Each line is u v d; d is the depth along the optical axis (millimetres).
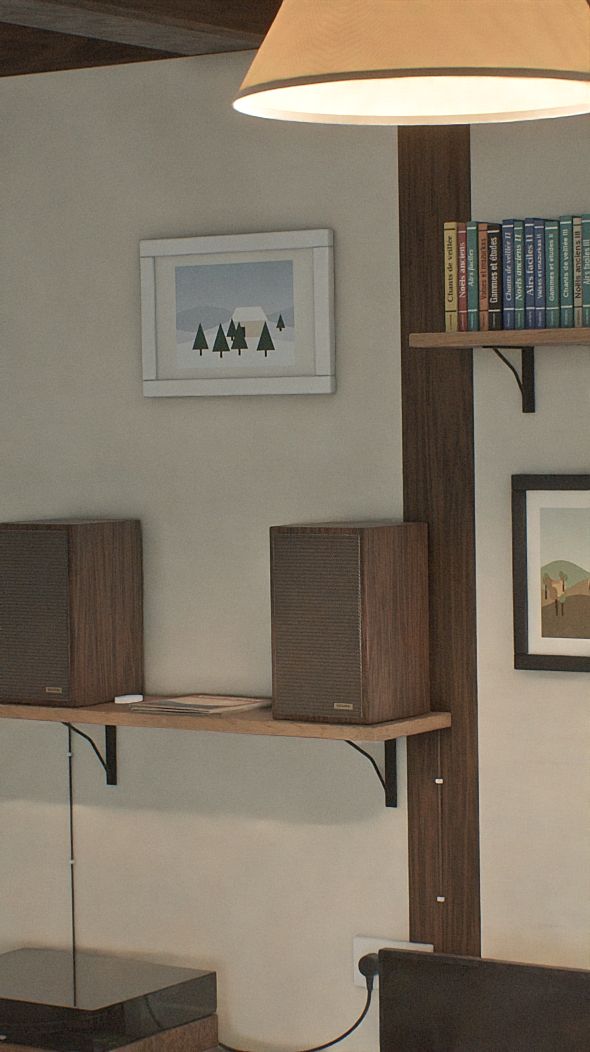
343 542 4279
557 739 4335
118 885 4854
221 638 4702
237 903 4707
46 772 4937
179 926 4781
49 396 4895
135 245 4770
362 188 4498
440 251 4416
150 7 4258
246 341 4624
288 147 4578
